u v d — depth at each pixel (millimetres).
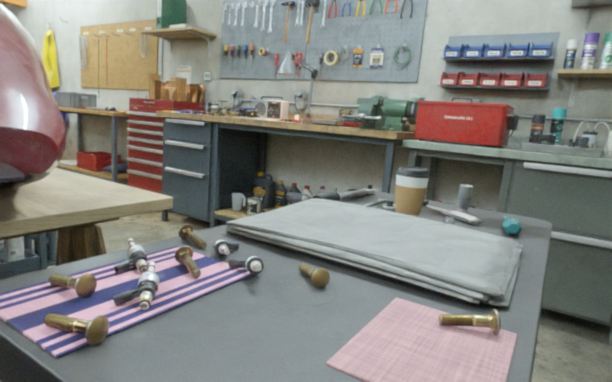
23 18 5620
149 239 2963
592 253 1906
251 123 2778
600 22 2257
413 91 2853
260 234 610
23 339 326
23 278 435
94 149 5034
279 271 516
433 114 2239
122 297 386
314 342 357
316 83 3261
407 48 2811
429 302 458
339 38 3097
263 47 3484
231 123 2946
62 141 542
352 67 3065
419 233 666
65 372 290
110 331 343
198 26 3880
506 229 785
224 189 3245
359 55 3013
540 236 806
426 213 941
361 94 3064
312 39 3222
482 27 2575
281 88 3446
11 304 374
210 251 569
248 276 489
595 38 2193
